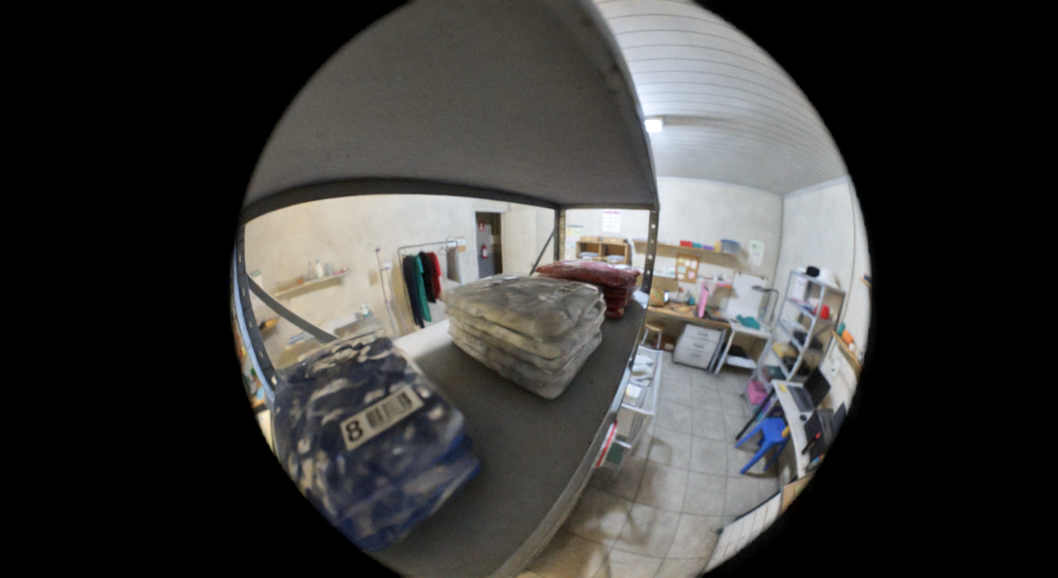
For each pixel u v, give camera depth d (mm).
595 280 414
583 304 247
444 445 84
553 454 141
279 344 770
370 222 1781
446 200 2676
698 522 471
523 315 209
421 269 2136
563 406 197
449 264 2720
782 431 569
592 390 220
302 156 57
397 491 53
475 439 149
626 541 524
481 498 95
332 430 56
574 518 751
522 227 3665
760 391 1319
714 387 1760
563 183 380
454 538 55
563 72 75
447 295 258
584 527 679
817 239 705
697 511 565
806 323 869
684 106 707
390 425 81
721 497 576
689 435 1259
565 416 184
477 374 242
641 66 493
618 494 895
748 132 638
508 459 133
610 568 335
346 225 1511
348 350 137
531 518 83
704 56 262
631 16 196
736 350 1983
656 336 2780
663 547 389
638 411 776
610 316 415
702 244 2197
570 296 267
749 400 1278
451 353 282
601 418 179
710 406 1512
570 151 210
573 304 227
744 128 624
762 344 1706
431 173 252
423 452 74
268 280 634
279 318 793
